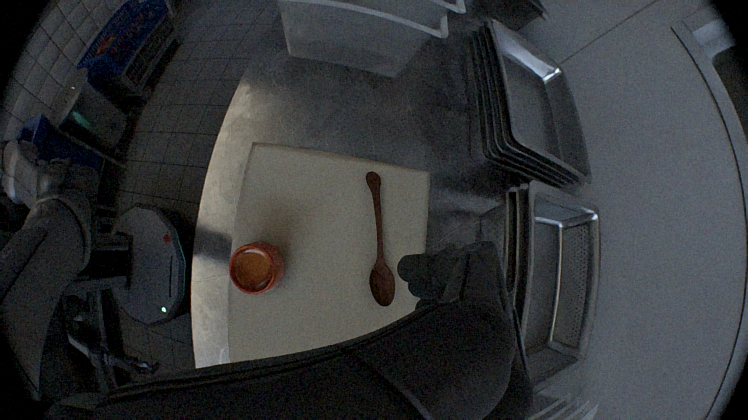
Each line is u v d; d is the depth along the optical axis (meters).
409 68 0.398
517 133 0.268
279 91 0.323
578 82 0.387
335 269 0.316
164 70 0.929
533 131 0.373
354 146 0.346
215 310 0.259
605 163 0.340
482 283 0.051
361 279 0.324
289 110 0.325
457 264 0.067
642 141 0.238
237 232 0.284
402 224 0.351
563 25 0.380
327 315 0.304
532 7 0.328
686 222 0.142
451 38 0.453
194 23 1.006
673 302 0.144
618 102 0.282
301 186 0.317
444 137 0.395
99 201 0.721
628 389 0.166
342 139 0.342
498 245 0.323
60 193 0.059
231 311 0.266
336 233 0.323
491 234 0.345
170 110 0.946
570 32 0.365
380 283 0.327
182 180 0.952
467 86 0.418
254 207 0.295
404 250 0.347
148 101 0.888
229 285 0.271
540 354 0.331
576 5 0.303
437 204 0.372
